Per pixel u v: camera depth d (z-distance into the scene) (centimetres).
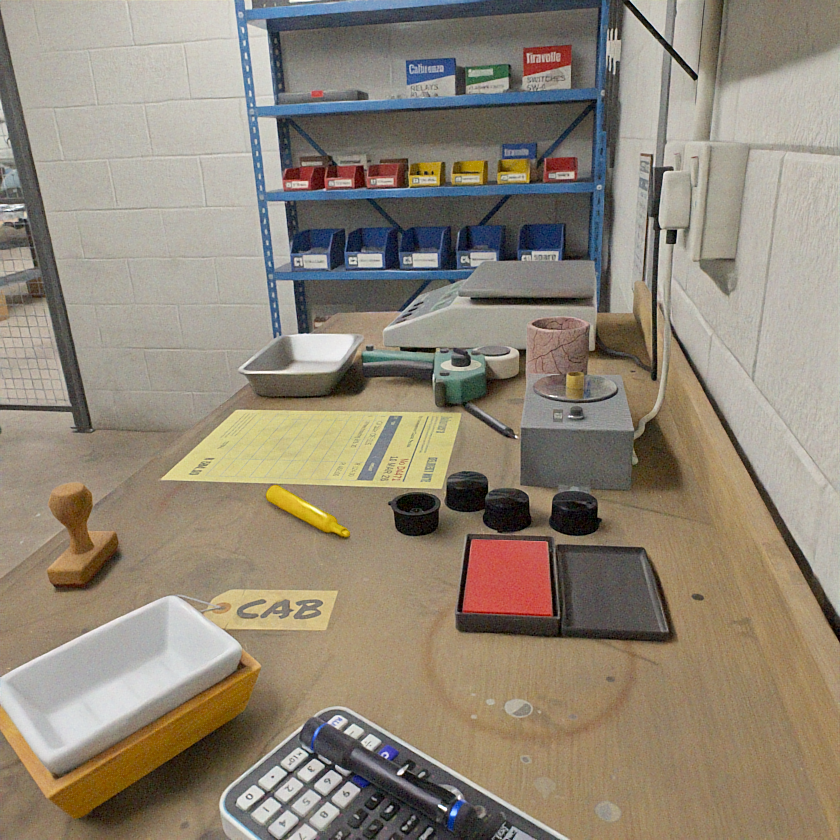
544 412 72.5
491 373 100.4
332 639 50.4
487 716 43.1
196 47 273.1
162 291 312.4
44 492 282.5
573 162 251.1
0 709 40.1
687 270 101.9
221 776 39.8
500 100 231.5
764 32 65.8
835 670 37.0
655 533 61.9
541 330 85.3
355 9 229.7
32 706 40.9
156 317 317.3
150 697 38.6
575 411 70.3
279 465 78.1
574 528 61.9
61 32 280.2
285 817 35.1
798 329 53.8
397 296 293.8
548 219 272.3
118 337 324.4
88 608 55.1
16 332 542.8
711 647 48.0
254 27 266.8
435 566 58.5
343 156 268.1
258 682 46.7
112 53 279.7
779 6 61.4
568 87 245.2
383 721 43.1
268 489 69.2
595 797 37.6
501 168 255.3
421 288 288.7
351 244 267.8
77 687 42.9
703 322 90.0
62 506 56.6
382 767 35.9
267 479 74.9
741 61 74.4
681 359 87.9
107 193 300.7
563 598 53.2
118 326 322.3
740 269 71.7
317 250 264.9
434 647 49.2
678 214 75.9
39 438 336.8
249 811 35.6
